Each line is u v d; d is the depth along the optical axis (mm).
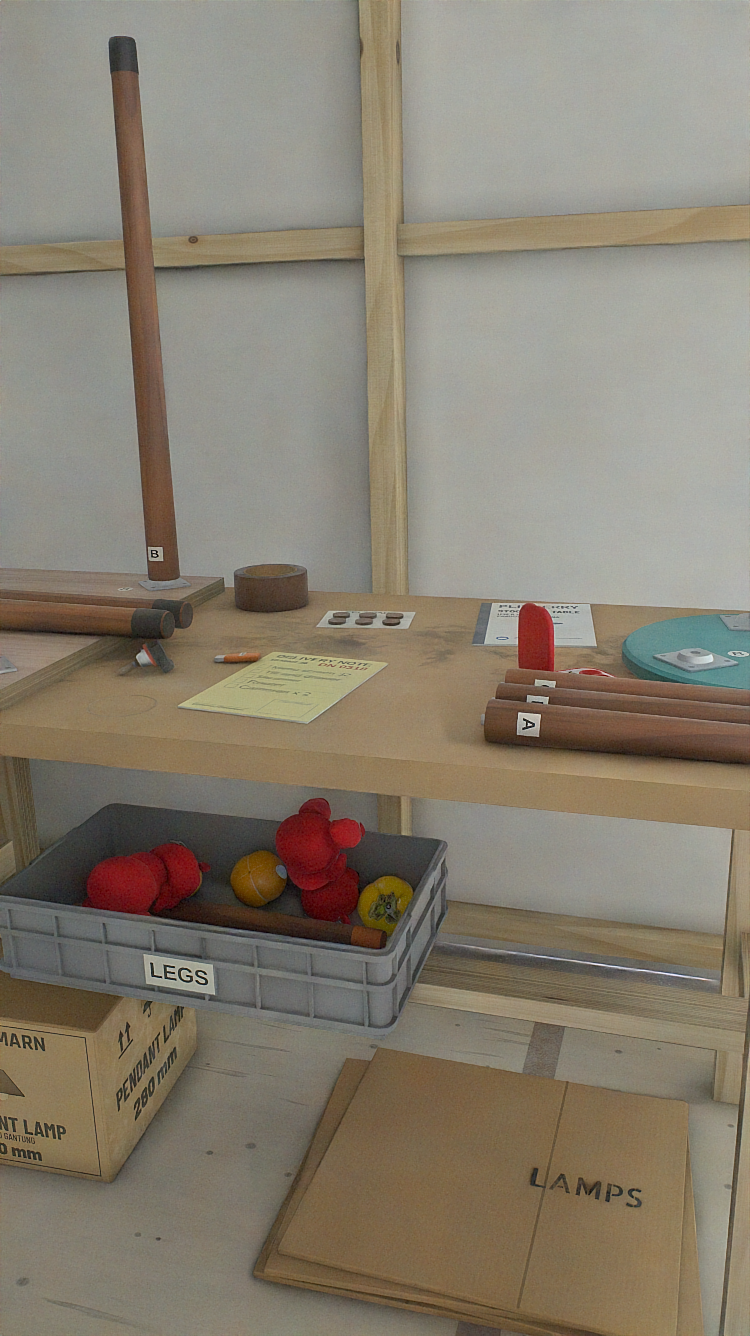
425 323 1692
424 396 1724
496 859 1915
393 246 1612
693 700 1013
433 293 1675
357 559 1834
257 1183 1437
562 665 1213
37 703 1126
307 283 1728
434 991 1333
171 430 1868
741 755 913
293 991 1237
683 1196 1353
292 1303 1257
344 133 1648
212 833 1552
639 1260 1260
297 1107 1579
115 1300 1266
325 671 1204
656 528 1676
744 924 1484
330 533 1835
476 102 1582
